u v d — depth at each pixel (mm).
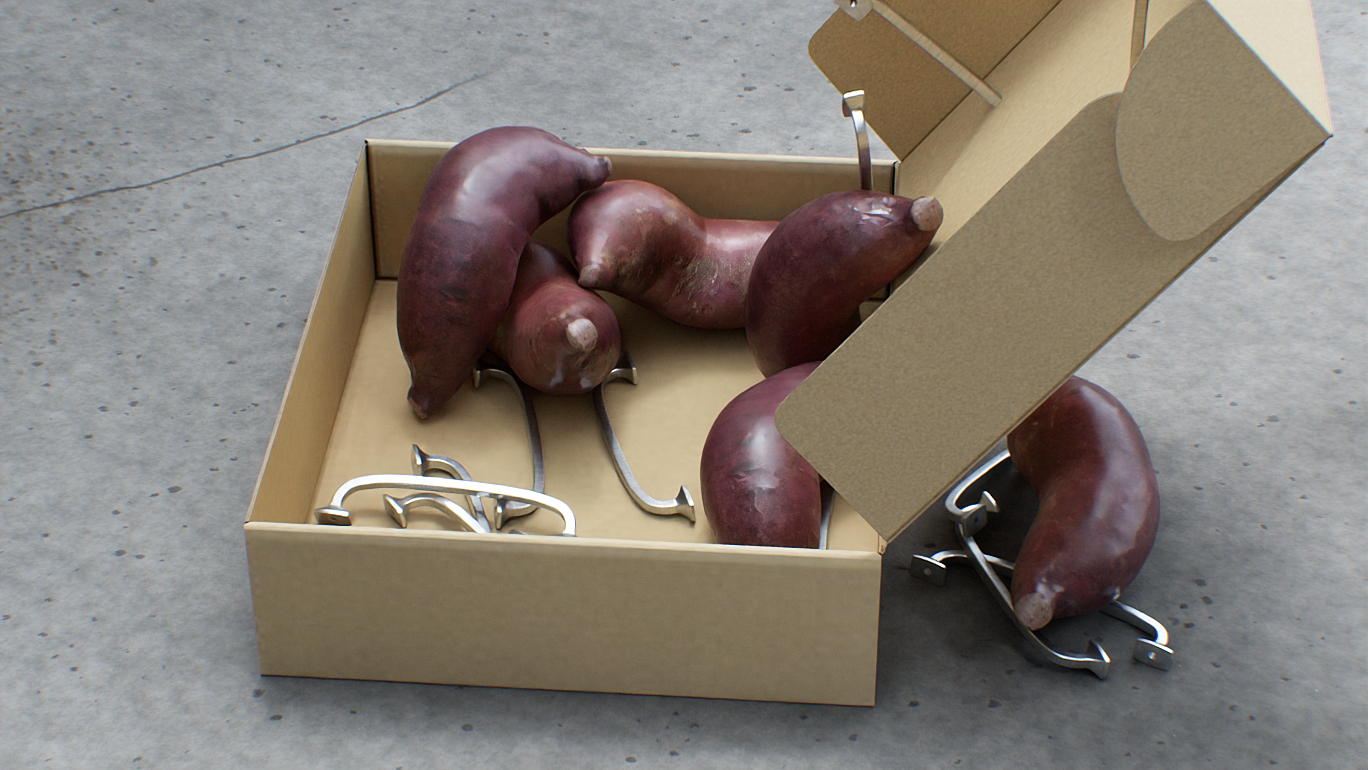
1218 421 1699
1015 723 1500
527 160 1682
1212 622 1561
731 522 1552
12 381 1734
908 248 1604
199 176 1909
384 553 1475
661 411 1706
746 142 1940
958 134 1680
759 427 1572
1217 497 1644
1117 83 1531
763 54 2030
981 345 1383
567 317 1626
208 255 1837
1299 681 1524
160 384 1731
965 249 1352
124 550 1611
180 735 1495
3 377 1737
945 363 1390
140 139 1945
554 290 1673
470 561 1474
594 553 1465
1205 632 1555
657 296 1720
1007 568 1587
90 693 1520
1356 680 1525
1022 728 1497
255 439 1689
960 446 1418
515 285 1703
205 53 2033
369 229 1785
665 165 1750
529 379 1676
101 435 1692
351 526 1624
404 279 1664
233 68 2017
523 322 1667
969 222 1343
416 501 1624
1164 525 1625
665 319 1779
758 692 1509
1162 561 1601
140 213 1875
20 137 1948
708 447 1585
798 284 1626
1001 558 1603
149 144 1940
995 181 1595
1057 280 1358
